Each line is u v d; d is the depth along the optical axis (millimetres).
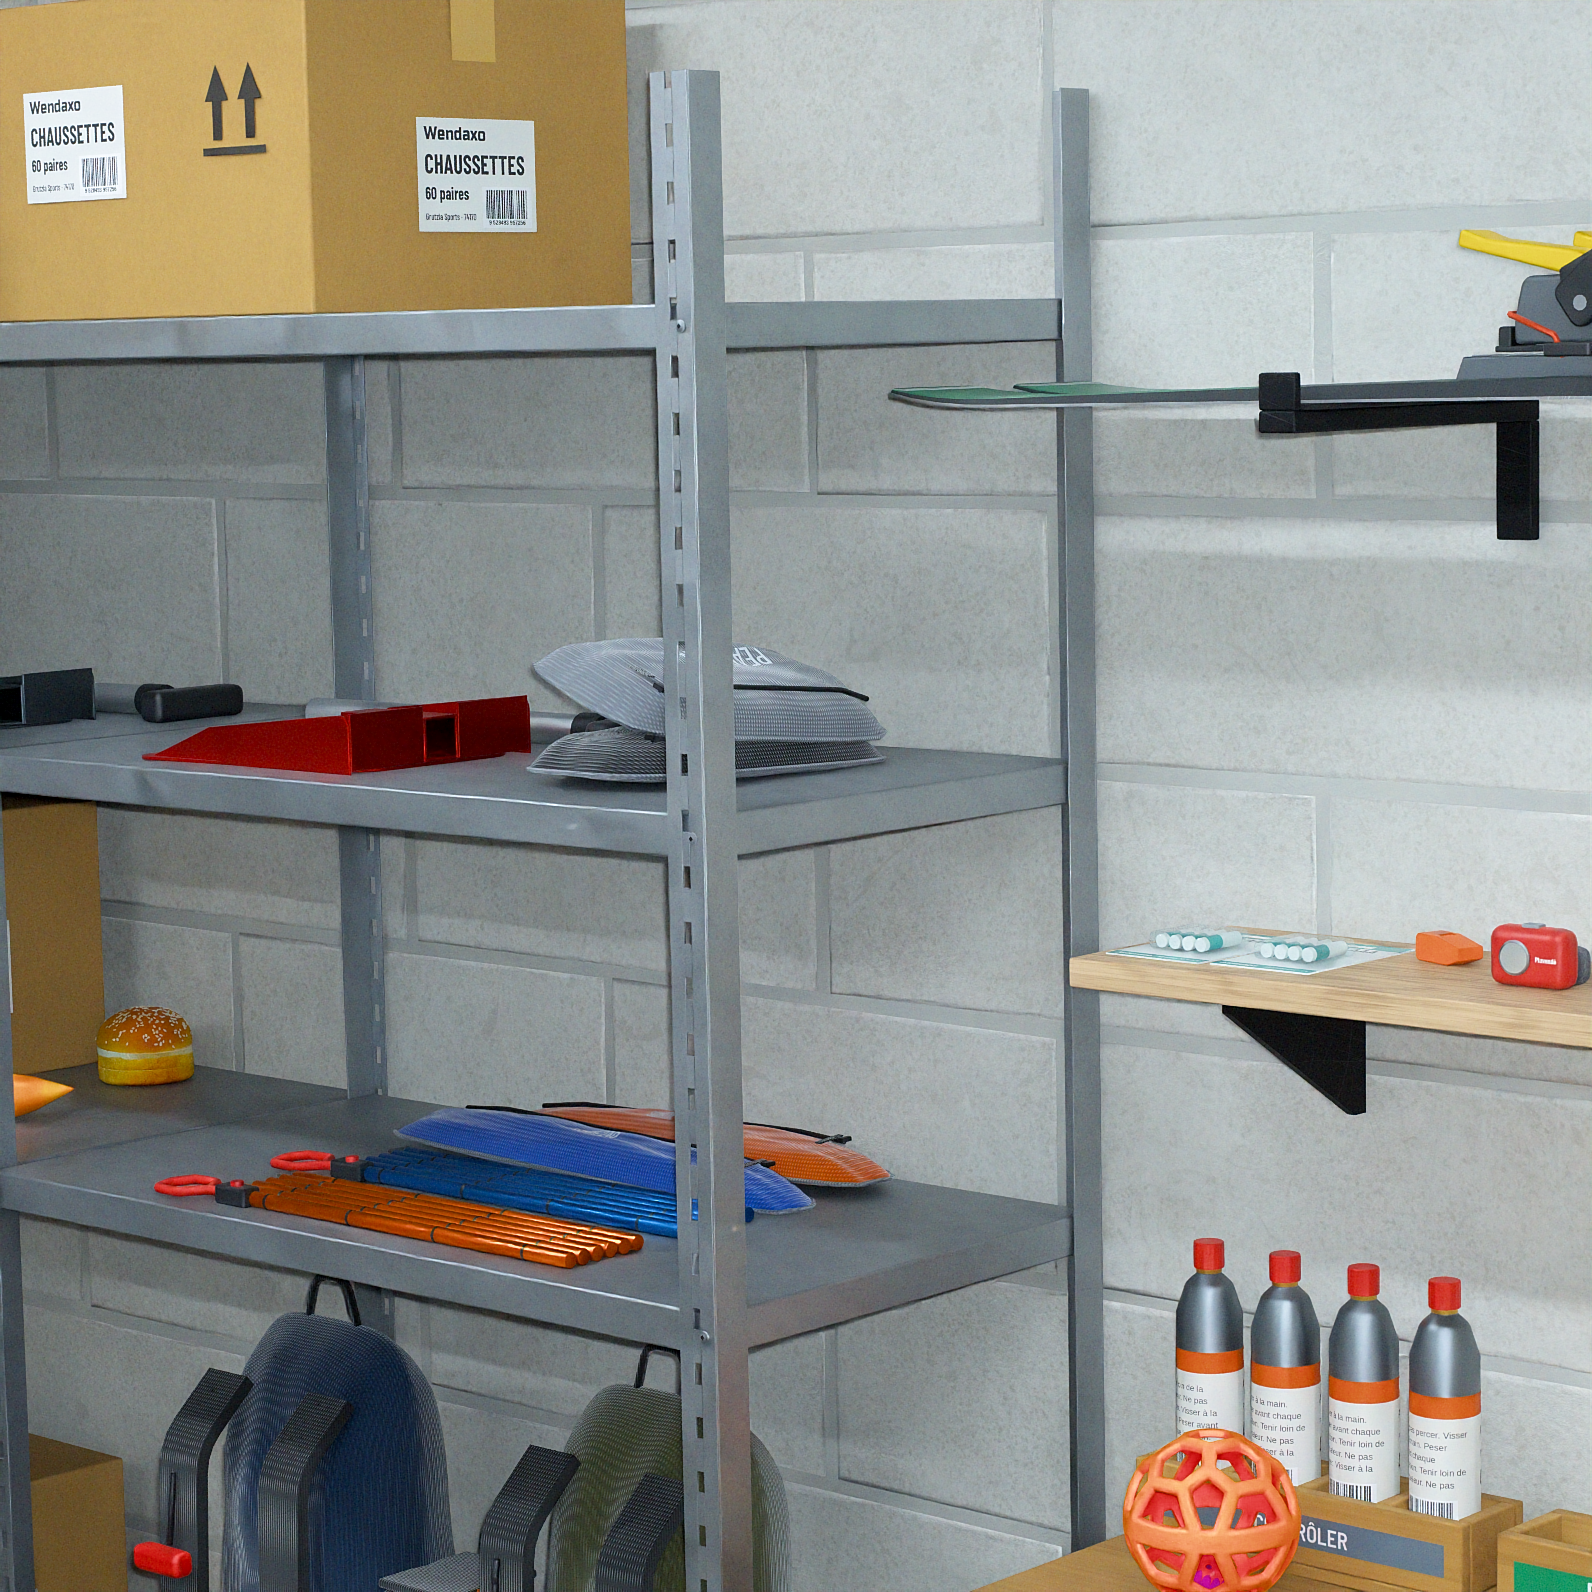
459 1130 3488
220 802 3243
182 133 3256
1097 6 3142
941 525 3299
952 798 3085
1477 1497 2946
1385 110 2975
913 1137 3385
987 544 3269
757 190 3398
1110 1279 3255
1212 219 3090
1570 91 2871
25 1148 3590
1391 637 3017
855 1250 3122
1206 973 2901
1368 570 3025
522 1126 3452
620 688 3050
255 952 3934
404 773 3212
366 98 3202
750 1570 2964
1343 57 2995
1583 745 2916
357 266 3206
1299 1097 3113
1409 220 2972
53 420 4068
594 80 3385
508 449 3630
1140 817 3191
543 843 2998
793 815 2954
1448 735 2992
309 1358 3501
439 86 3257
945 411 3284
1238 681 3115
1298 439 3056
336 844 3840
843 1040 3427
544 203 3351
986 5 3215
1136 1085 3219
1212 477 3113
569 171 3370
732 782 2898
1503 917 2974
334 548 3746
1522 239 2909
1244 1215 3159
